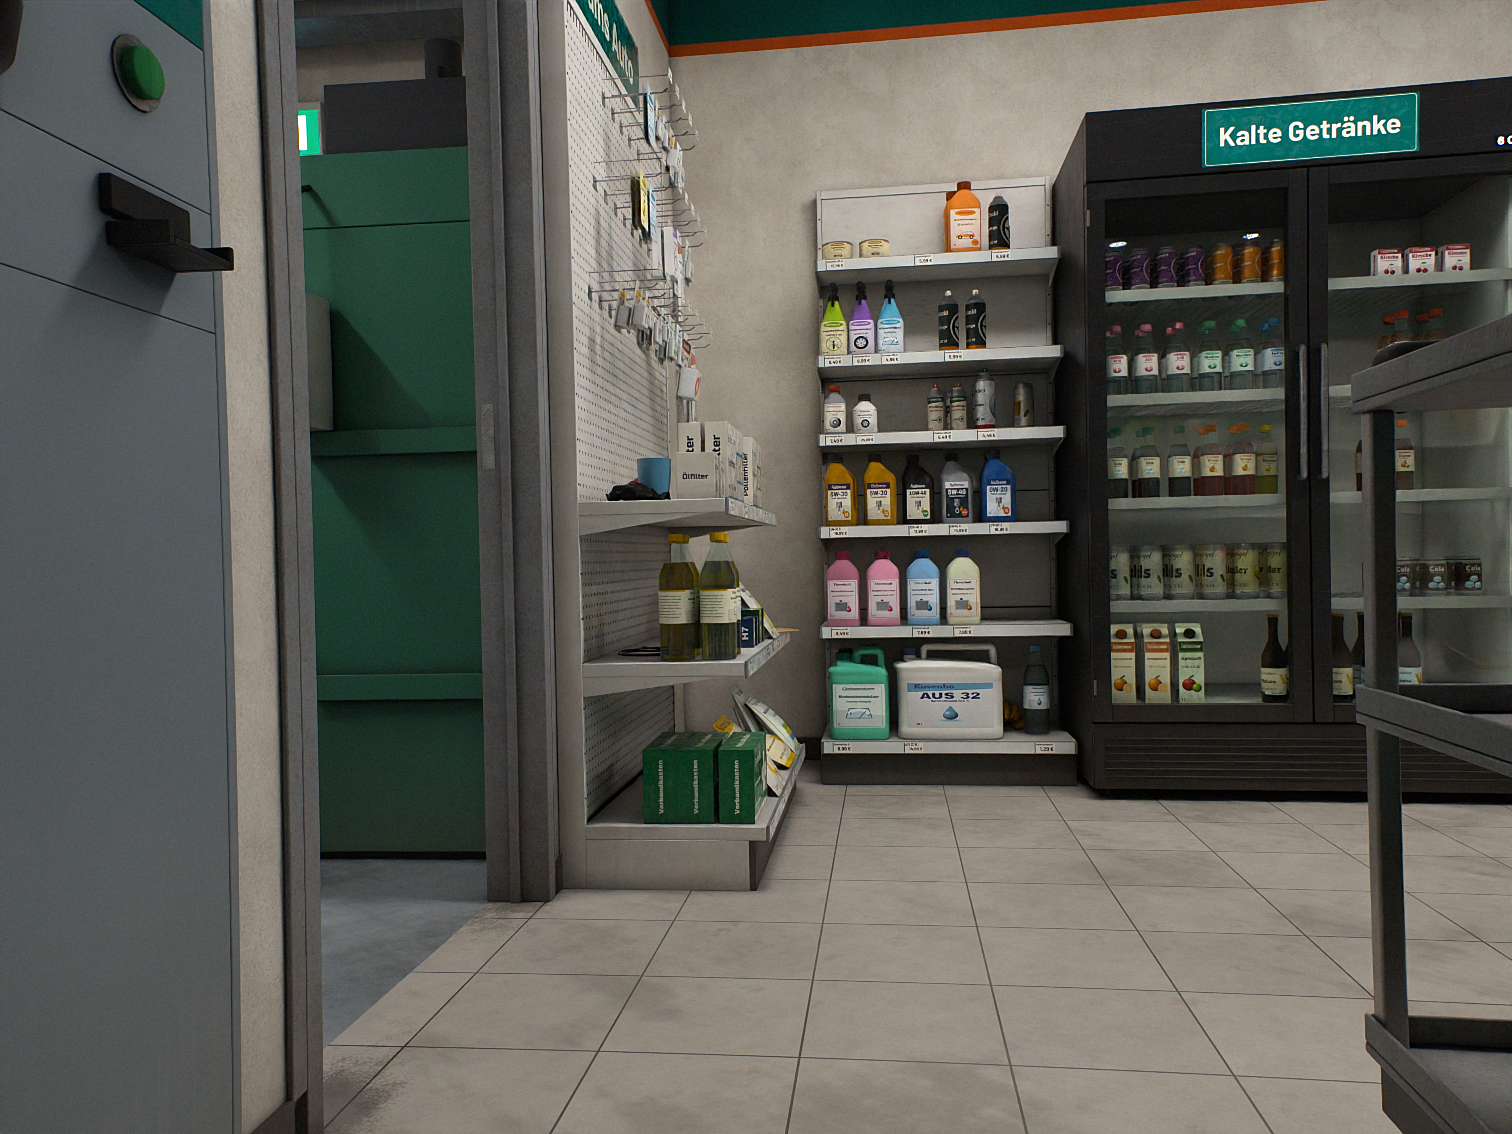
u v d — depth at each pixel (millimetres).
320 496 2825
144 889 1116
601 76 2834
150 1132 1124
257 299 1370
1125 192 3265
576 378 2524
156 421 1146
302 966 1425
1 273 956
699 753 2517
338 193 2807
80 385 1042
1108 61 3902
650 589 3280
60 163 1027
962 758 3558
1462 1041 1217
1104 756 3303
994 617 3916
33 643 980
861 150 4007
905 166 3990
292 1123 1400
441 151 2774
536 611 2432
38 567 987
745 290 4065
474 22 2428
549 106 2510
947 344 3688
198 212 1225
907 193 3928
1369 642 1206
